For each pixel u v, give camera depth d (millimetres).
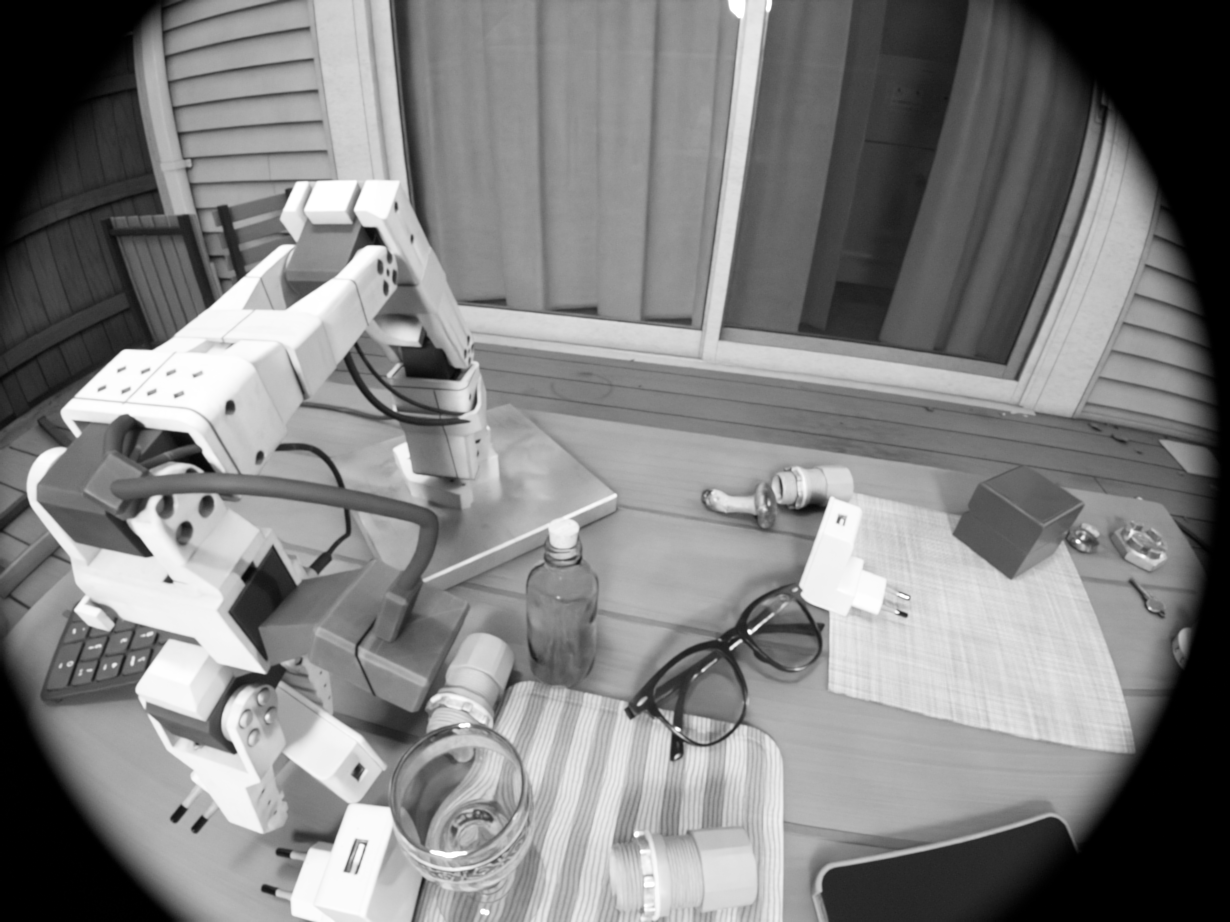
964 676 314
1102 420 1720
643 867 204
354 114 1732
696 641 339
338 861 179
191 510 135
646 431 543
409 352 338
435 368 342
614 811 252
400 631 154
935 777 265
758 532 424
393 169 1852
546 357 1993
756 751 277
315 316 186
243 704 167
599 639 339
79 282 2576
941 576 384
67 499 121
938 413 1729
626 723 290
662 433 541
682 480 477
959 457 1517
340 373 1849
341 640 145
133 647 295
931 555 403
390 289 235
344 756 206
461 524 396
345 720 287
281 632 154
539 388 1791
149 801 238
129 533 128
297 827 239
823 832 245
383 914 177
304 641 153
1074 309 1557
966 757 273
